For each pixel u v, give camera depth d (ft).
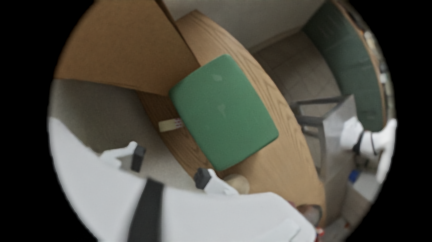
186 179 0.765
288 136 0.748
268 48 3.475
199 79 0.505
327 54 2.679
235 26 1.597
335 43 1.841
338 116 0.999
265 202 0.212
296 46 3.339
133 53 0.295
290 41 3.342
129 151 0.186
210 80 0.502
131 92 0.741
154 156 0.635
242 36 2.095
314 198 0.767
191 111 0.519
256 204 0.193
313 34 2.615
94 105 0.319
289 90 3.555
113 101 0.496
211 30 0.723
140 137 0.613
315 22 1.977
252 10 1.248
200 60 0.751
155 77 0.512
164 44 0.363
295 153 0.752
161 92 0.640
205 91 0.508
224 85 0.500
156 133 0.808
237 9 1.126
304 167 0.754
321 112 3.482
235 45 0.723
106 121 0.386
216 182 0.286
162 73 0.546
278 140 0.756
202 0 0.731
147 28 0.229
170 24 0.263
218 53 0.738
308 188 0.764
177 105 0.522
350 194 2.621
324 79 3.335
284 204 0.219
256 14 1.405
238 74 0.491
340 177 3.536
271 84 0.729
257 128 0.504
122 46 0.224
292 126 0.740
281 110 0.738
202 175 0.295
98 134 0.299
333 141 1.033
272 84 0.729
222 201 0.169
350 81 2.141
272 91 0.733
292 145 0.750
